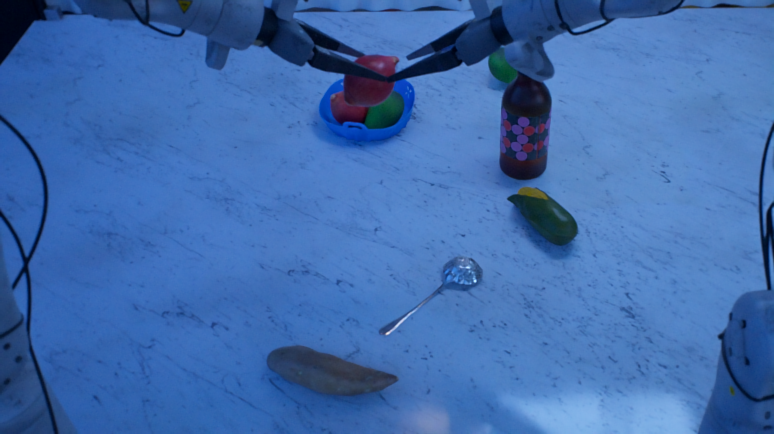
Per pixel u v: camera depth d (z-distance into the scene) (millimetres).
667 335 1207
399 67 1756
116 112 1648
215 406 1126
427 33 1860
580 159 1515
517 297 1266
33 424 879
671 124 1591
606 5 924
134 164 1523
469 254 1337
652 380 1148
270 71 1752
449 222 1394
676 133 1570
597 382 1147
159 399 1136
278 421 1107
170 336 1219
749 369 790
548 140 1442
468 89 1691
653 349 1188
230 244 1362
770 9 1919
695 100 1650
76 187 1476
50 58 1804
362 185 1469
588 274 1300
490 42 1010
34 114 1647
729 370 830
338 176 1489
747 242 1348
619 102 1649
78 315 1252
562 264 1317
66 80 1737
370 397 1134
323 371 1105
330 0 1936
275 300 1269
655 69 1737
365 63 1126
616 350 1188
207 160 1529
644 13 912
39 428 889
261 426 1102
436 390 1141
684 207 1414
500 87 1695
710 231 1369
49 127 1613
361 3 1941
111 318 1246
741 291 1269
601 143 1550
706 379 1148
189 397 1138
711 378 1149
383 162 1517
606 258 1326
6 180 1494
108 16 893
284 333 1220
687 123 1593
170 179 1489
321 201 1439
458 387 1144
